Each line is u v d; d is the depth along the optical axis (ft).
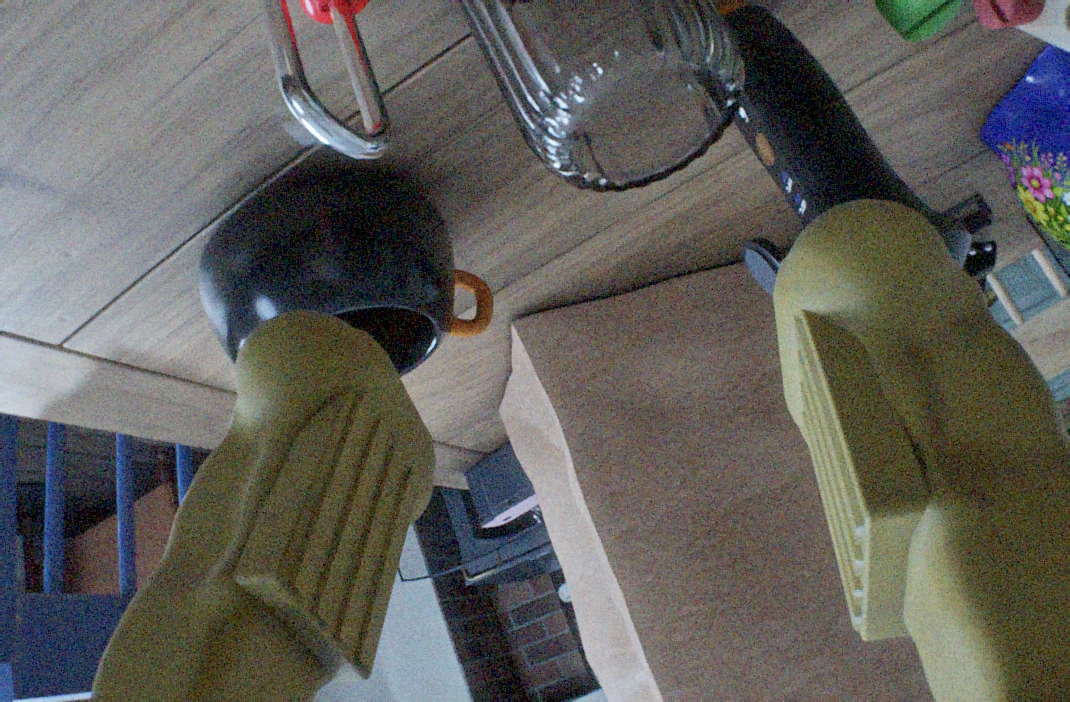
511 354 1.790
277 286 0.939
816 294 0.254
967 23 1.241
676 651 1.323
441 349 1.638
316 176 0.995
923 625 0.199
